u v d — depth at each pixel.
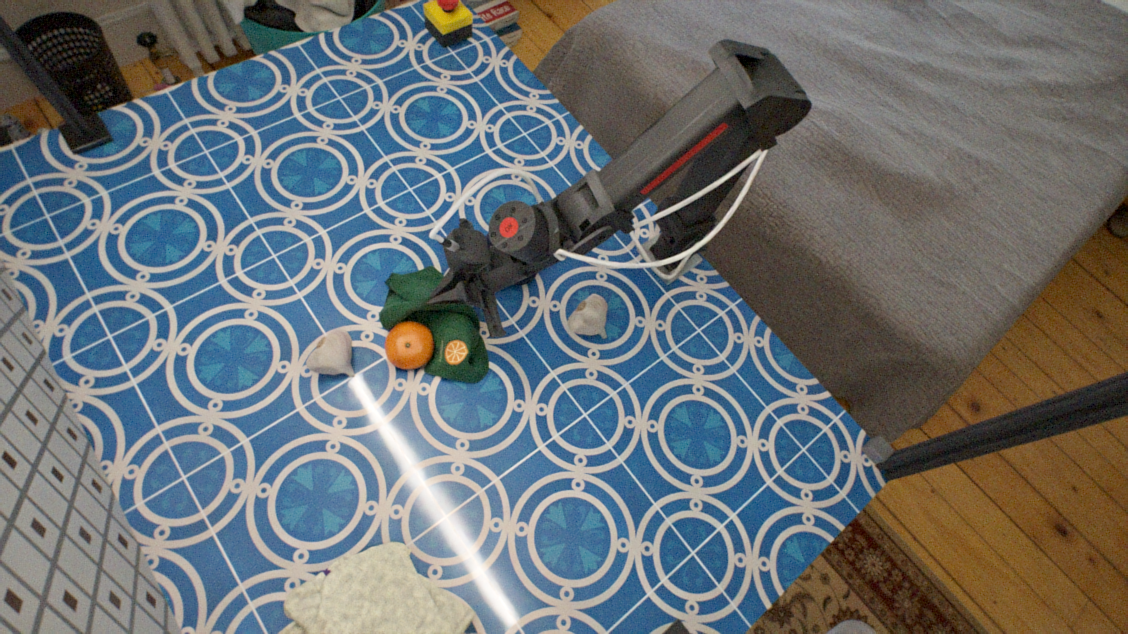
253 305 0.878
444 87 1.120
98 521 0.665
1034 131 1.931
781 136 1.744
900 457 0.853
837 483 0.887
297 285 0.902
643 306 0.973
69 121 0.917
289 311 0.882
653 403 0.902
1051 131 1.948
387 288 0.922
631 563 0.796
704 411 0.908
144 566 0.703
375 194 0.994
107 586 0.603
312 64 1.098
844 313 1.642
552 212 0.708
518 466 0.831
